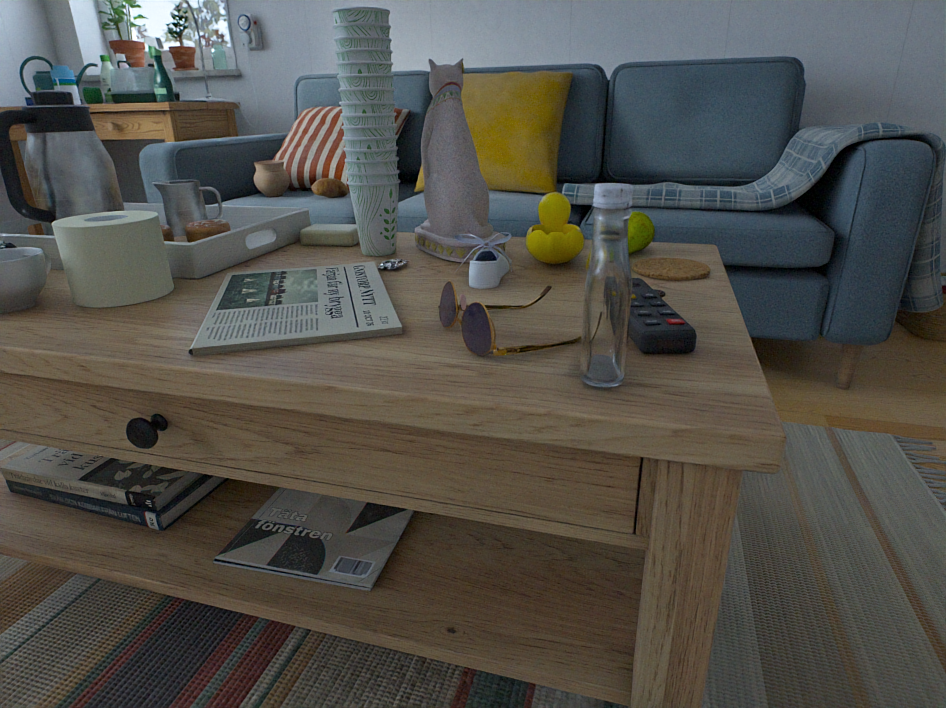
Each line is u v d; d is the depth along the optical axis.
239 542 0.781
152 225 0.717
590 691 0.594
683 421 0.427
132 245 0.696
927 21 1.860
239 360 0.548
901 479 1.151
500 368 0.520
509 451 0.513
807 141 1.570
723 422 0.425
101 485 0.840
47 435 0.682
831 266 1.403
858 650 0.799
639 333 0.542
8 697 0.759
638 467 0.484
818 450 1.253
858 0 1.888
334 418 0.554
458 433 0.521
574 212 1.608
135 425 0.589
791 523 1.038
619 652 0.625
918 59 1.900
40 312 0.692
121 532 0.819
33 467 0.886
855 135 1.321
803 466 1.200
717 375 0.498
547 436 0.454
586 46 2.150
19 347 0.589
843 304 1.390
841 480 1.152
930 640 0.810
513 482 0.524
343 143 1.956
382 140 0.852
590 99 1.950
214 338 0.579
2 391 0.675
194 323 0.645
